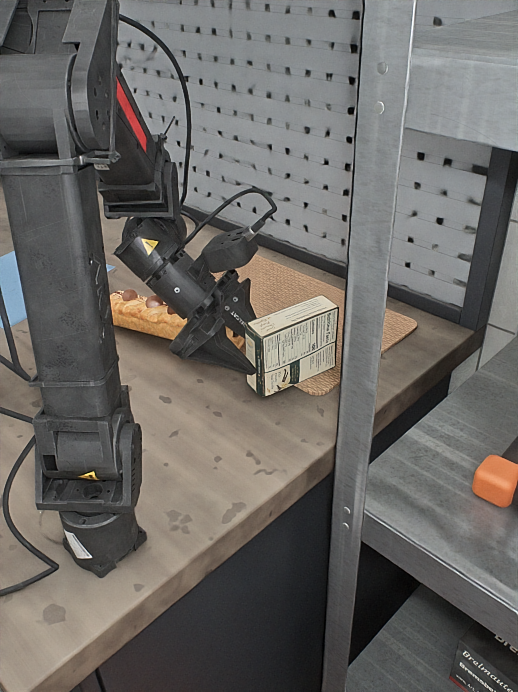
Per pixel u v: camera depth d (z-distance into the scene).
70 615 0.505
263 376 0.702
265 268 0.991
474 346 0.848
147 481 0.624
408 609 0.882
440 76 0.343
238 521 0.580
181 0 1.001
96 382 0.466
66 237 0.420
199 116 1.051
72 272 0.430
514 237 0.768
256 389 0.722
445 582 0.524
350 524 0.583
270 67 0.928
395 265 0.887
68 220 0.415
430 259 0.840
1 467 0.646
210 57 0.975
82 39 0.393
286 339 0.691
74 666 0.484
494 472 0.552
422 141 0.775
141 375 0.772
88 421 0.476
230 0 0.898
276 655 0.821
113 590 0.523
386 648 0.836
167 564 0.543
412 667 0.813
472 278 0.800
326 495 0.741
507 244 0.778
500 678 0.721
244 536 0.597
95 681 0.551
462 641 0.748
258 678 0.807
